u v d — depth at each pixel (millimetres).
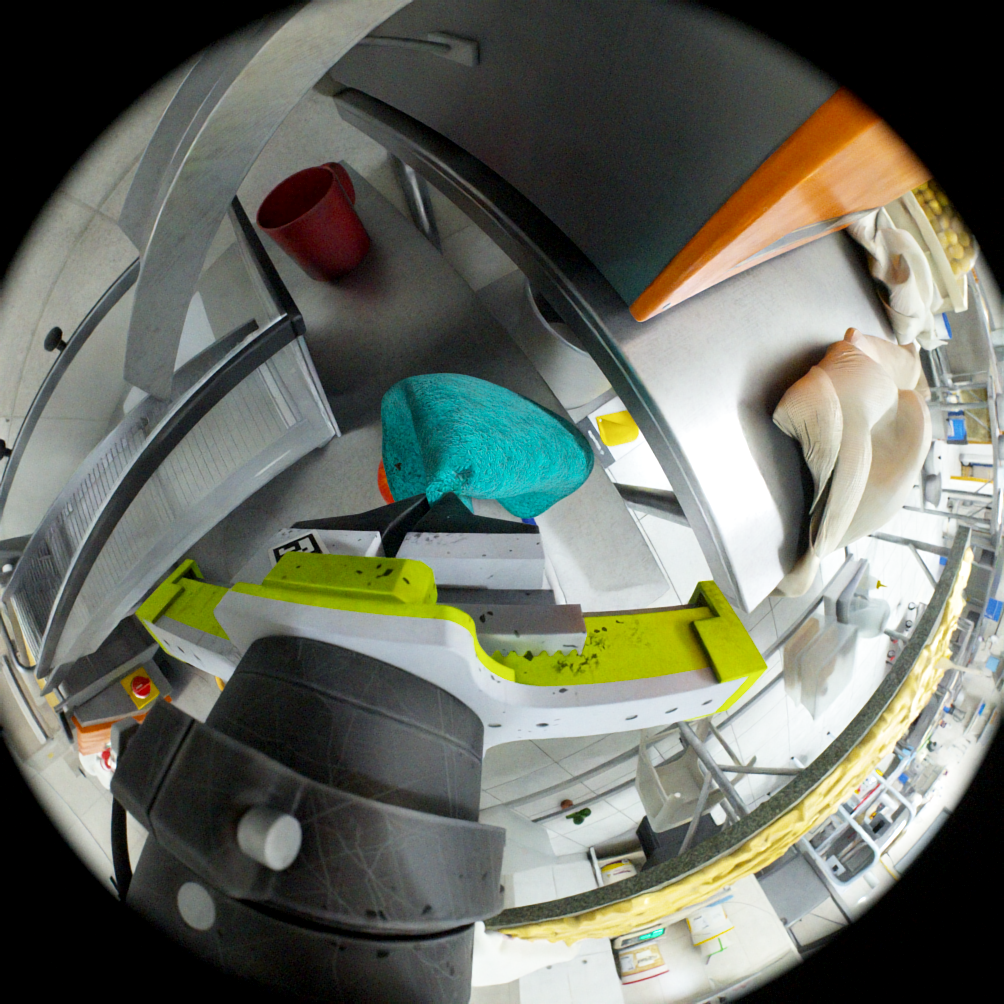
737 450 172
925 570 408
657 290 106
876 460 128
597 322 162
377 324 250
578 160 77
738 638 56
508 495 189
